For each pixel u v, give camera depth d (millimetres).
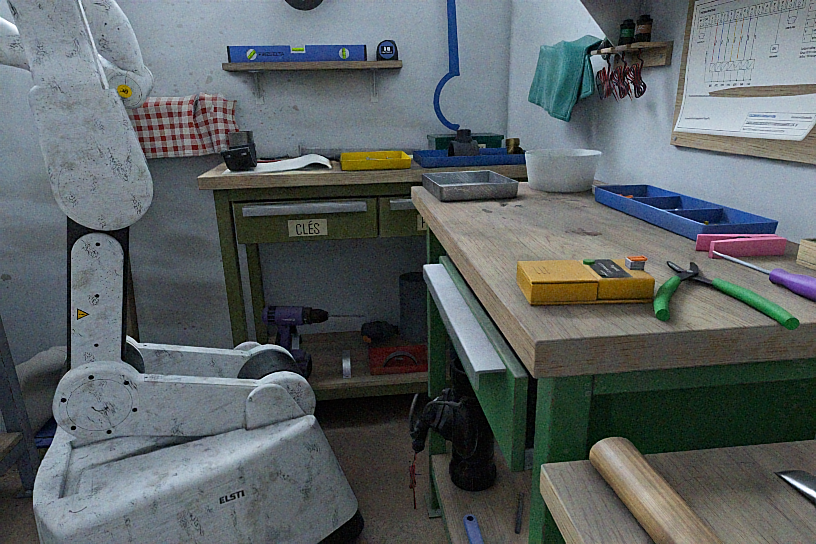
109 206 963
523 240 762
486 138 1816
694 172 952
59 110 894
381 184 1564
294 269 2087
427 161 1545
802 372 527
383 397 2000
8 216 1910
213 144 1827
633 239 754
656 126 1059
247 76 1859
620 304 525
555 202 1021
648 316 496
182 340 2123
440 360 1312
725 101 853
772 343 477
